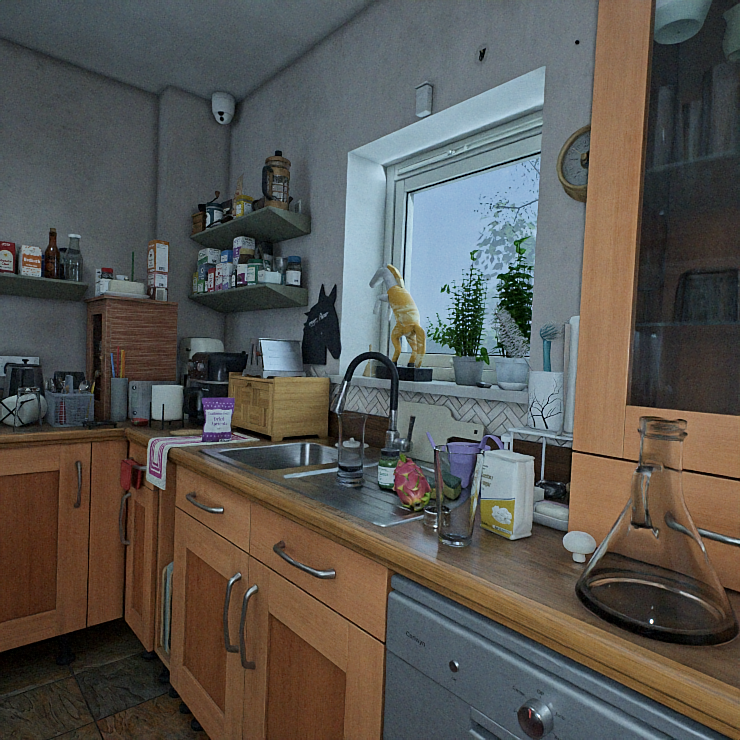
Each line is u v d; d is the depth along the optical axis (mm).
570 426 1076
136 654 2066
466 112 1608
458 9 1559
